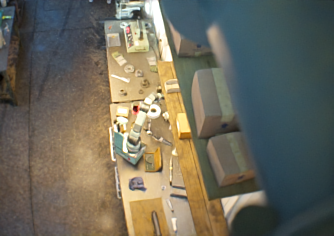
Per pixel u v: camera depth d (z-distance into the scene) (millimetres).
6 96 5111
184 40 2686
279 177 702
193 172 3229
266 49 823
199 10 1234
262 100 791
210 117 2211
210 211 2998
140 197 3786
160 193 3848
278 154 718
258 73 818
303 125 693
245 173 2102
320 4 842
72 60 6043
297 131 697
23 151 4839
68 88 5669
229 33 937
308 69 742
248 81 842
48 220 4243
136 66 5015
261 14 871
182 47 2742
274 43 814
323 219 486
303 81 735
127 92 4718
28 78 5676
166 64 4013
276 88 769
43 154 4869
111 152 4752
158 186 3900
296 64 761
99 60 6120
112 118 4391
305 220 504
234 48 908
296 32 800
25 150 4856
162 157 4141
